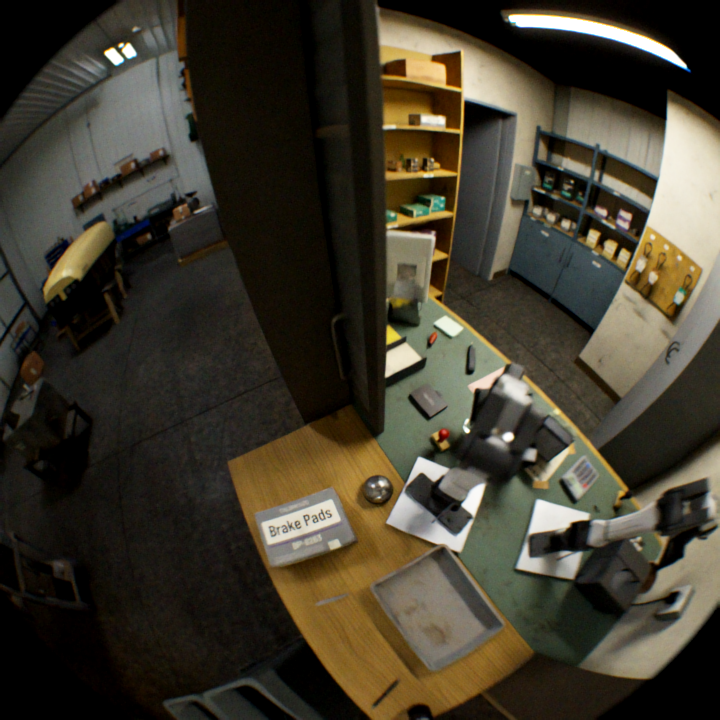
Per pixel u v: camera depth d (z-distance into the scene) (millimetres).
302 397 735
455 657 315
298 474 726
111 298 2884
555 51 580
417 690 267
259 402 2023
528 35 523
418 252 918
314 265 489
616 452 1012
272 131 284
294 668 494
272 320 522
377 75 178
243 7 93
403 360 958
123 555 1053
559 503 582
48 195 2492
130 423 1873
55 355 2730
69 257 2047
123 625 608
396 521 610
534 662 237
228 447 1759
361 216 338
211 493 1512
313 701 325
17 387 2218
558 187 2163
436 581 497
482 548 543
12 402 1941
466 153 2253
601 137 1291
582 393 1858
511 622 374
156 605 856
